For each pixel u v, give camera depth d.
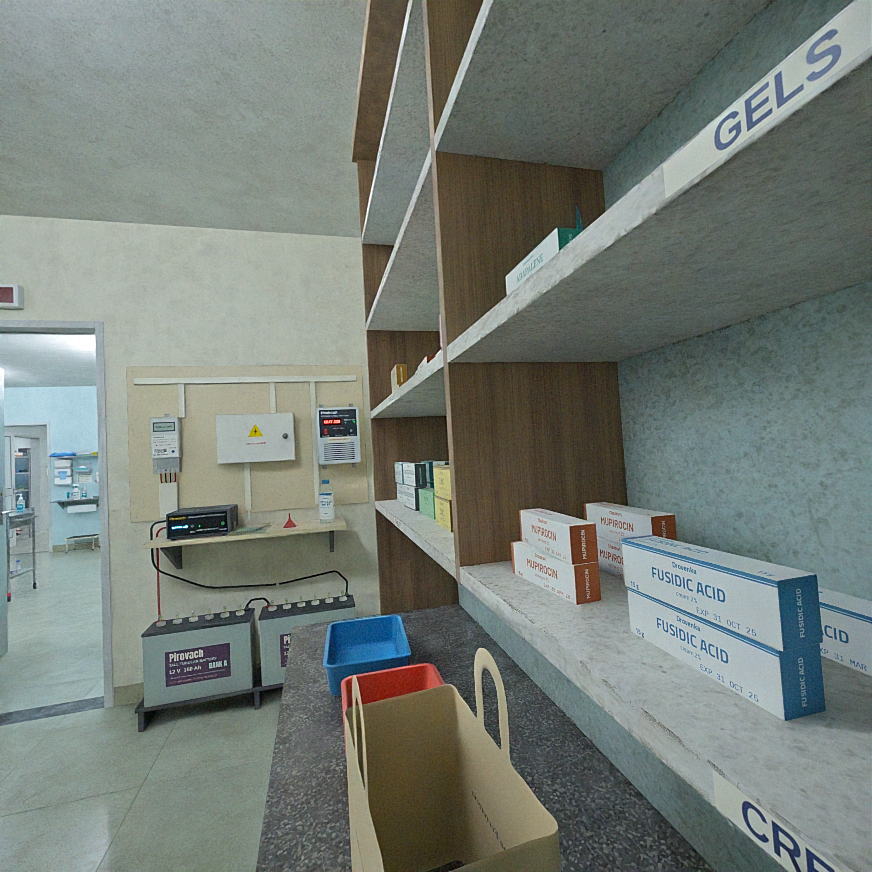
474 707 0.751
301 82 1.719
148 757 2.022
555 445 0.529
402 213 1.101
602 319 0.358
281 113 1.867
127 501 2.552
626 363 0.541
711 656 0.236
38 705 2.531
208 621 2.388
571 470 0.532
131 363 2.597
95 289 2.572
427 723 0.474
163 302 2.657
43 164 2.092
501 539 0.505
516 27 0.366
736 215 0.200
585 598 0.357
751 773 0.170
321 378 2.831
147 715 2.274
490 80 0.417
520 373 0.522
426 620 1.148
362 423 2.898
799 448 0.351
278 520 2.751
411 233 0.702
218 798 1.751
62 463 7.455
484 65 0.401
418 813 0.465
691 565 0.244
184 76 1.662
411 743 0.467
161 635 2.283
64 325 2.516
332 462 2.722
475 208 0.520
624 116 0.474
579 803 0.539
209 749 2.054
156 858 1.499
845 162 0.164
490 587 0.413
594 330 0.393
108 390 2.559
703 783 0.181
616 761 0.595
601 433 0.545
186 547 2.615
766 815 0.155
